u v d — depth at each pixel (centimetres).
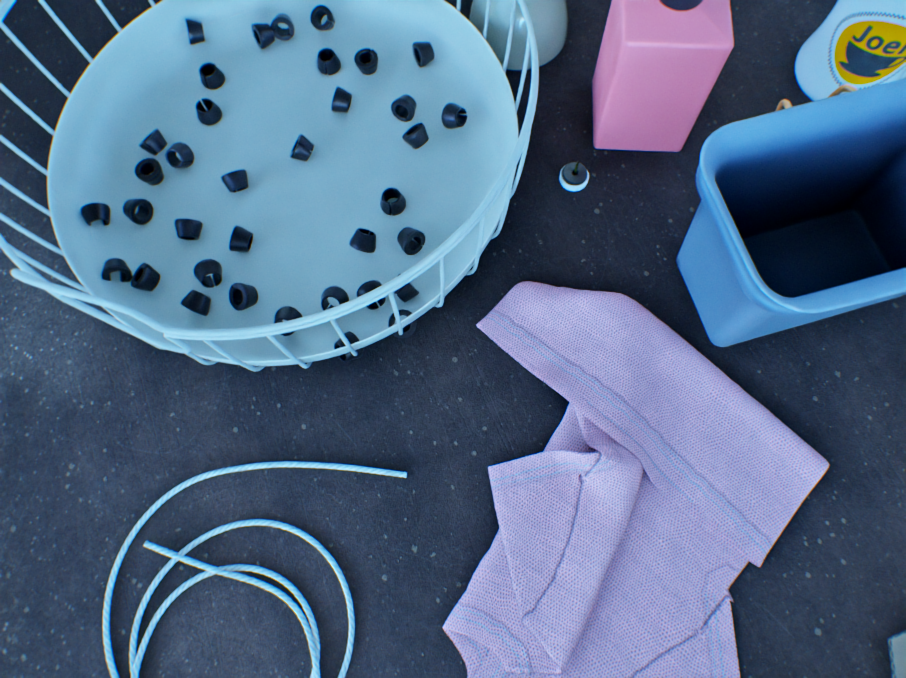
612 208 54.3
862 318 50.6
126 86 57.4
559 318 50.1
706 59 45.3
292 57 59.9
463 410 48.8
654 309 51.2
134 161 56.4
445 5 55.9
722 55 44.9
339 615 44.2
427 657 43.2
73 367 50.6
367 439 48.2
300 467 47.6
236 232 51.4
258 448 48.2
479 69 56.6
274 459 47.9
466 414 48.7
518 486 45.9
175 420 49.0
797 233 52.7
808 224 52.9
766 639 43.2
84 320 51.9
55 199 50.7
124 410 49.4
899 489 46.2
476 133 56.4
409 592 44.6
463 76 57.8
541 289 50.7
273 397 49.4
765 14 60.9
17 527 46.6
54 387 50.1
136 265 52.9
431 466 47.5
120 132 56.9
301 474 47.5
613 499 45.1
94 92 55.3
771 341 50.1
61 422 49.1
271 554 45.6
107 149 56.1
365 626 43.9
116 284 51.2
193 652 43.6
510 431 48.2
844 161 45.2
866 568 44.5
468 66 57.4
